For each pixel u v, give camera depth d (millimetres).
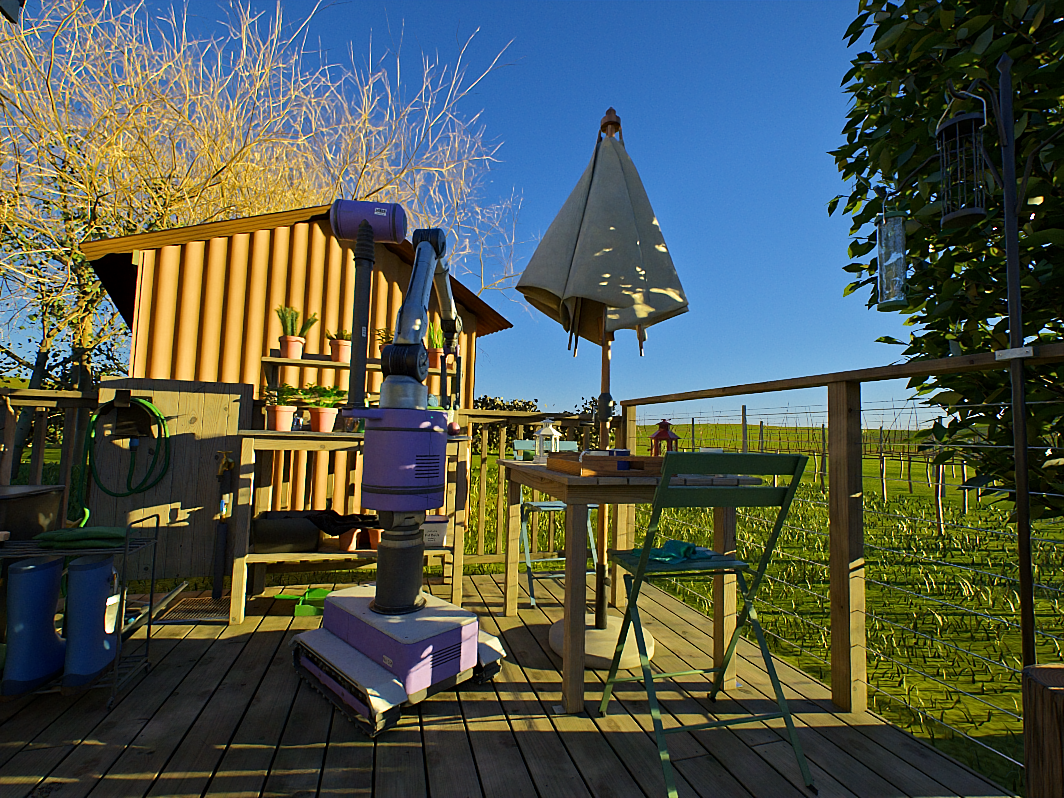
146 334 3077
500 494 2862
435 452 1632
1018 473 1105
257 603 2289
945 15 1723
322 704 1467
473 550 3634
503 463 2205
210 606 2217
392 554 1605
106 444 2270
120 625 1437
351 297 3845
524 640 1967
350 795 1103
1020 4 1655
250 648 1822
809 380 1699
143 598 2308
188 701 1460
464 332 4450
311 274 3659
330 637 1636
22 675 1339
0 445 2180
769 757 1282
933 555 3896
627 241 1916
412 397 1672
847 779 1206
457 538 2324
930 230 1899
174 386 2364
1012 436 1591
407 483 1564
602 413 1986
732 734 1377
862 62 2105
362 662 1466
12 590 1330
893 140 2146
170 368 3142
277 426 2162
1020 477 1102
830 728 1421
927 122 1837
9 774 1137
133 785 1114
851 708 1507
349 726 1360
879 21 2075
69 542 1459
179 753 1228
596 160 2034
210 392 2408
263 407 2502
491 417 2866
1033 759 890
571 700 1457
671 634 2072
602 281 1844
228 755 1226
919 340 2052
